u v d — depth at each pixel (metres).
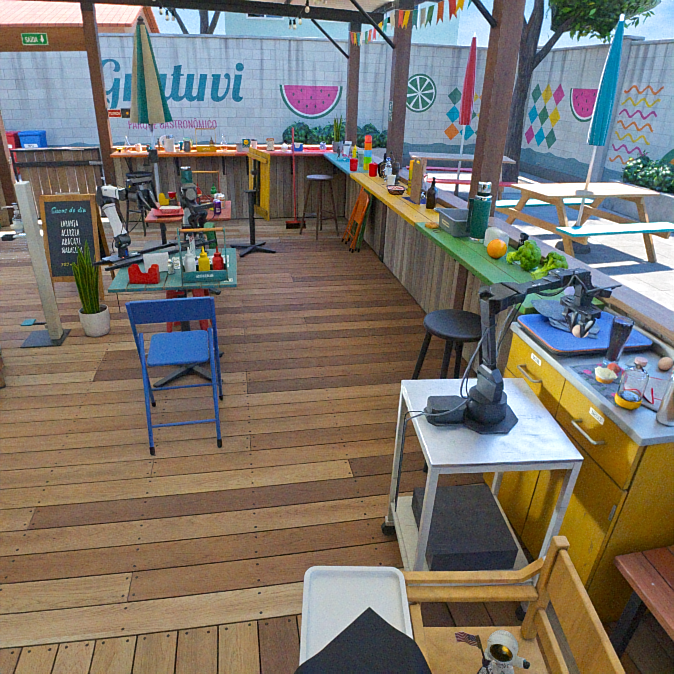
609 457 1.535
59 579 1.942
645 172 7.852
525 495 2.040
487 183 2.764
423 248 4.325
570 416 1.722
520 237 2.648
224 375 3.363
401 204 3.828
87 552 2.057
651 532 1.604
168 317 2.524
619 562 1.542
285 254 5.767
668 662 1.680
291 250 5.912
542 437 1.565
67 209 4.257
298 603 1.886
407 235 4.720
